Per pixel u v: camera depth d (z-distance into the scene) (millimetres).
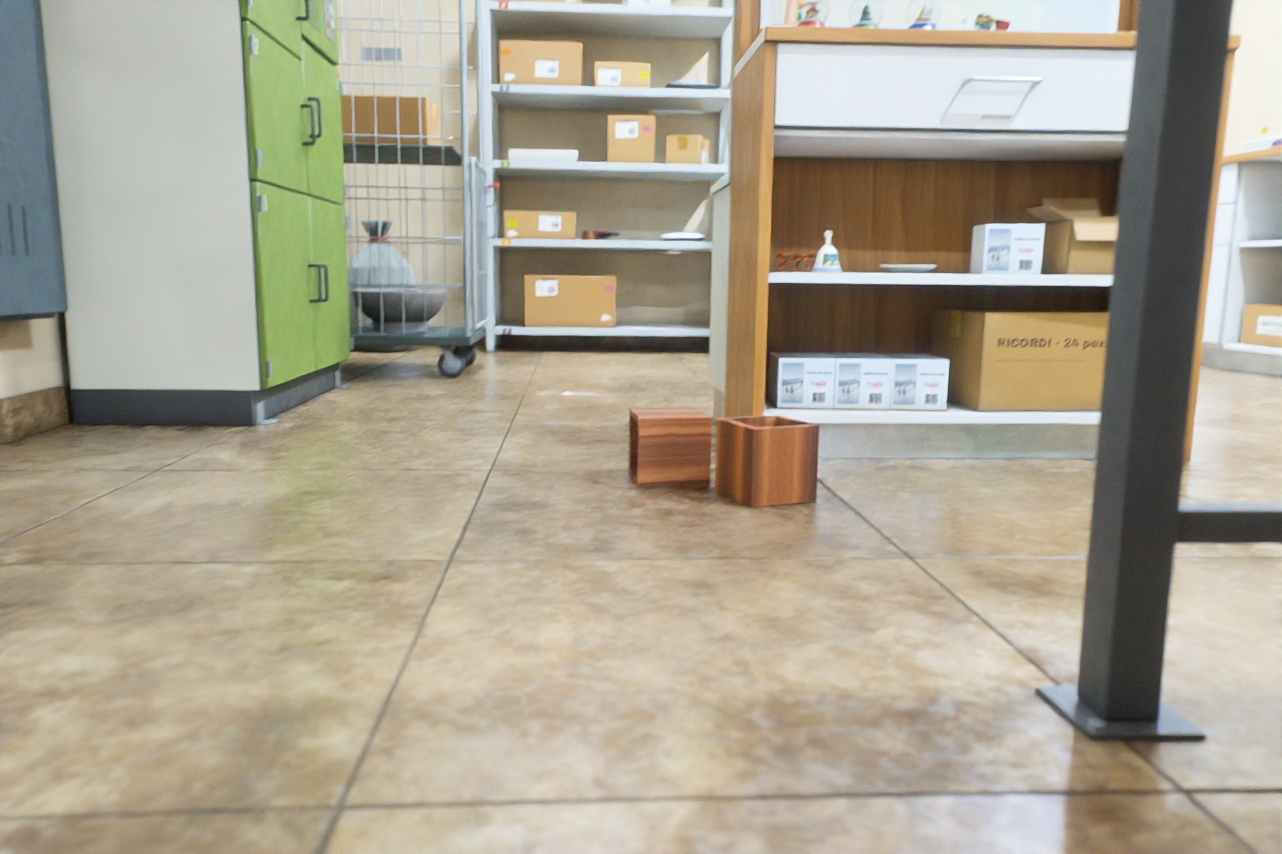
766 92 1953
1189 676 979
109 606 1139
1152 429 824
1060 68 1982
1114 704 861
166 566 1292
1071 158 2329
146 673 953
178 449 2121
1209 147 790
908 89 1969
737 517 1588
